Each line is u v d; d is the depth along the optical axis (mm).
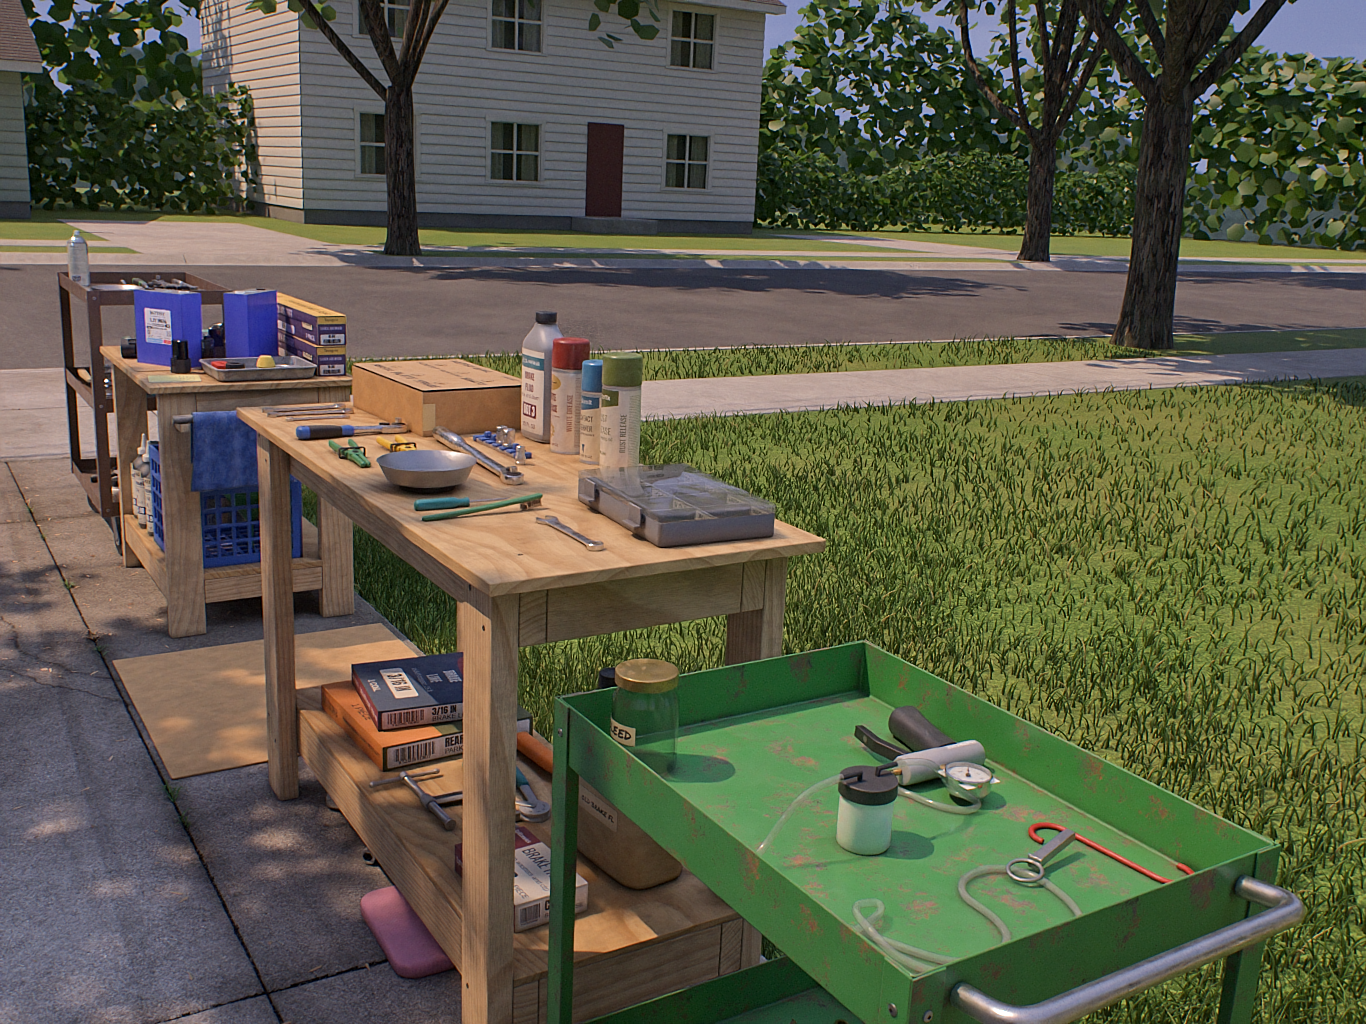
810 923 1123
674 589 1737
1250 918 1136
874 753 1576
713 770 1510
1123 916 1142
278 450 2451
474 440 2322
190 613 3481
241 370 3399
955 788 1446
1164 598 4181
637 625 1719
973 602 4047
